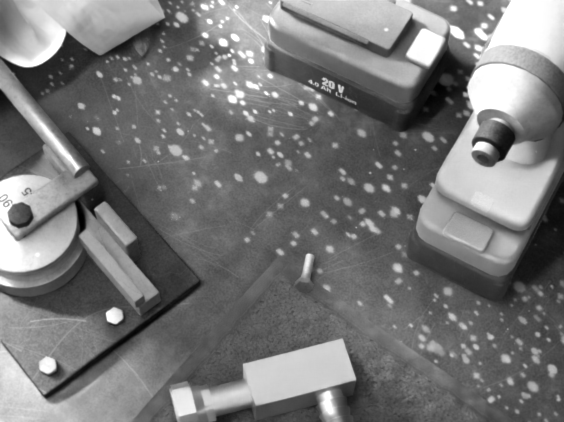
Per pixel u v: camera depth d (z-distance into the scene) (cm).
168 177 86.8
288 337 80.6
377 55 85.1
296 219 85.3
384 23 85.1
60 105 89.6
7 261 79.1
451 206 79.4
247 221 85.2
